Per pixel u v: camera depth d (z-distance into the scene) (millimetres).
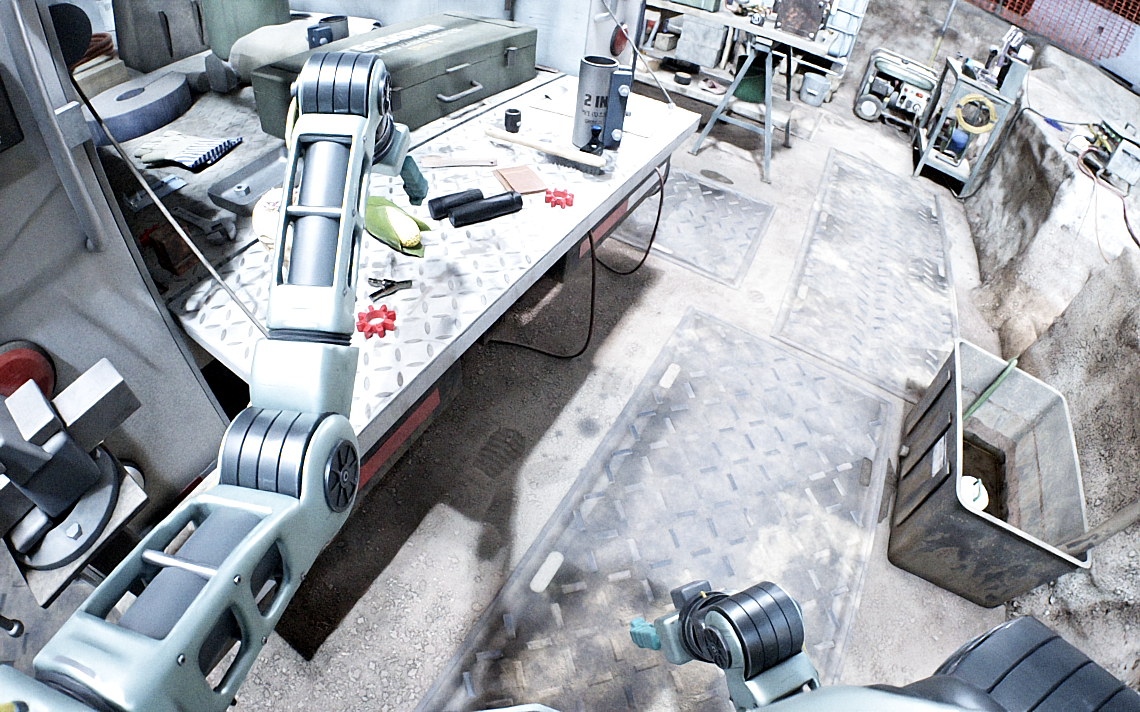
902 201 3132
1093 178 1817
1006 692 155
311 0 1707
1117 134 1723
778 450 1659
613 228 1624
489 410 1664
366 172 417
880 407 1840
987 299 2370
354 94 373
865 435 1741
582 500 1481
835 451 1681
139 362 629
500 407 1677
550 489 1499
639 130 1203
